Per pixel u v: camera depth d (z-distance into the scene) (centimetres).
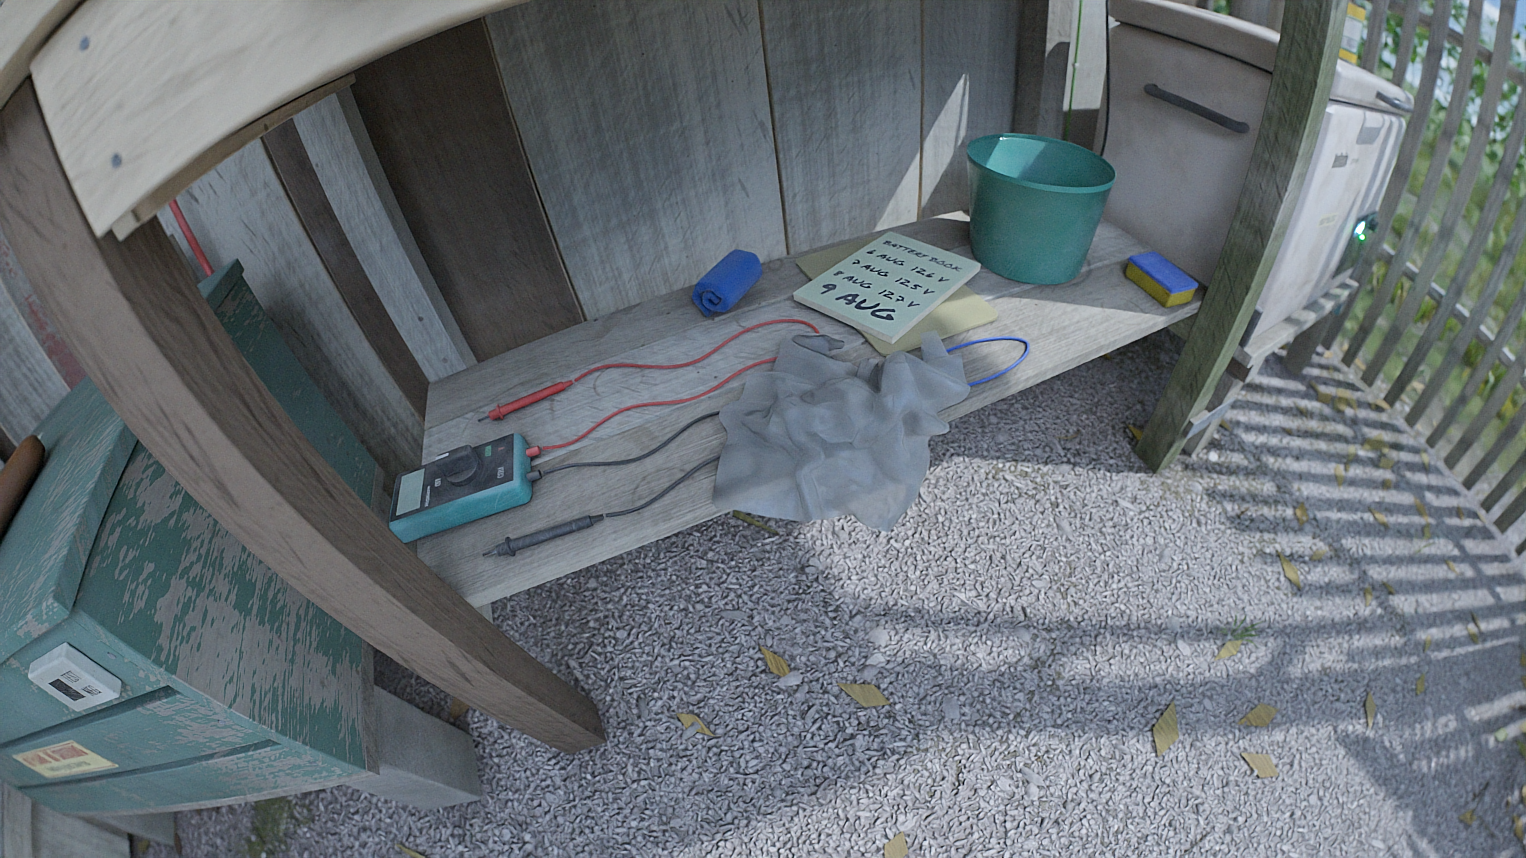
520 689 48.8
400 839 54.7
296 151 46.8
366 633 34.5
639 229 77.2
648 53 60.3
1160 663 65.5
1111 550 79.1
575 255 75.6
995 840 53.8
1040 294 69.9
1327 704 53.7
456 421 63.3
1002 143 73.4
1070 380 105.4
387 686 71.9
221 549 32.7
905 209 93.7
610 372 66.3
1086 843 51.2
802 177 82.0
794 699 69.7
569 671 74.1
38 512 17.4
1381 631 57.8
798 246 90.6
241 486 22.4
